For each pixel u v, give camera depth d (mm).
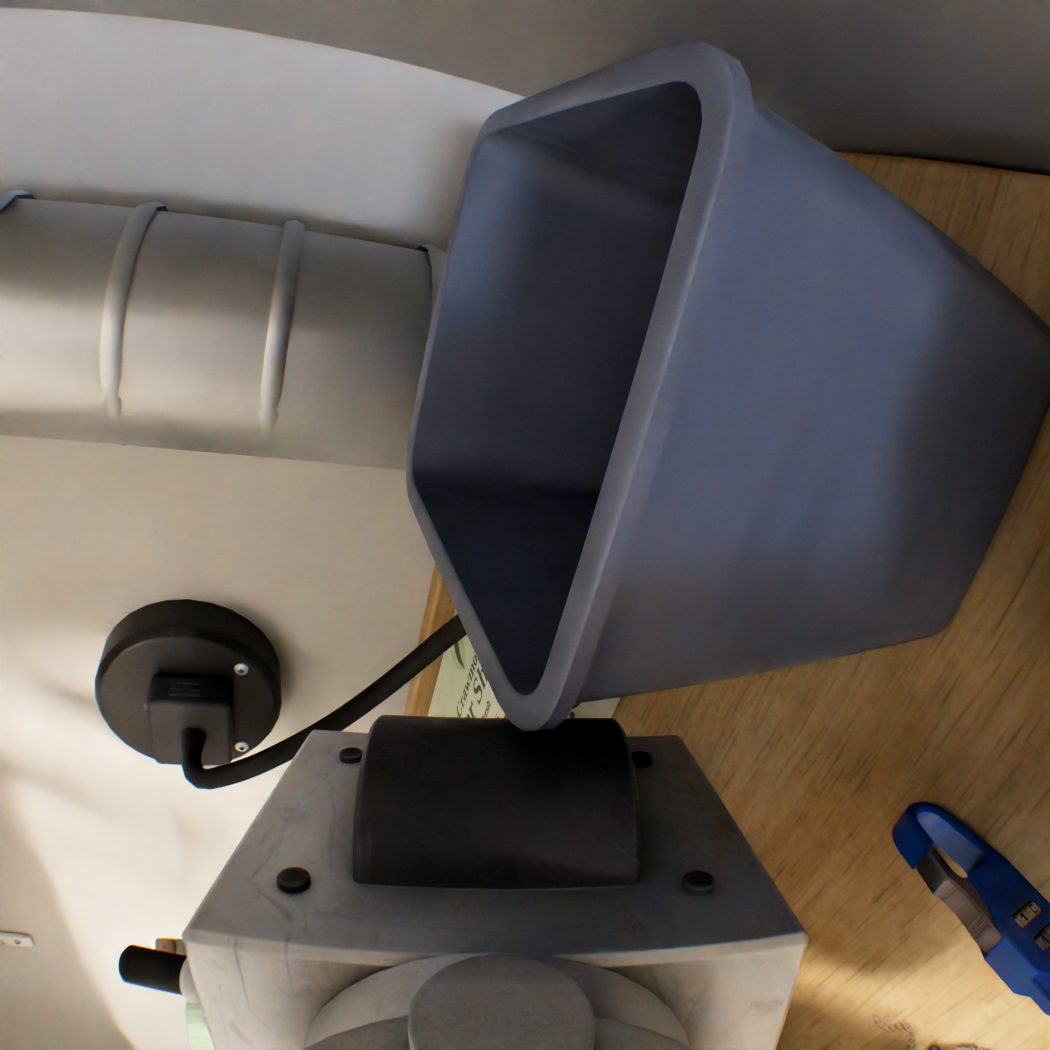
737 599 113
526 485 213
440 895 101
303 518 361
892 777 175
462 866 104
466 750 118
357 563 387
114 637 337
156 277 199
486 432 208
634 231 193
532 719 107
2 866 404
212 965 83
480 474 209
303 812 124
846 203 85
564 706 102
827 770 199
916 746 169
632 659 109
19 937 443
